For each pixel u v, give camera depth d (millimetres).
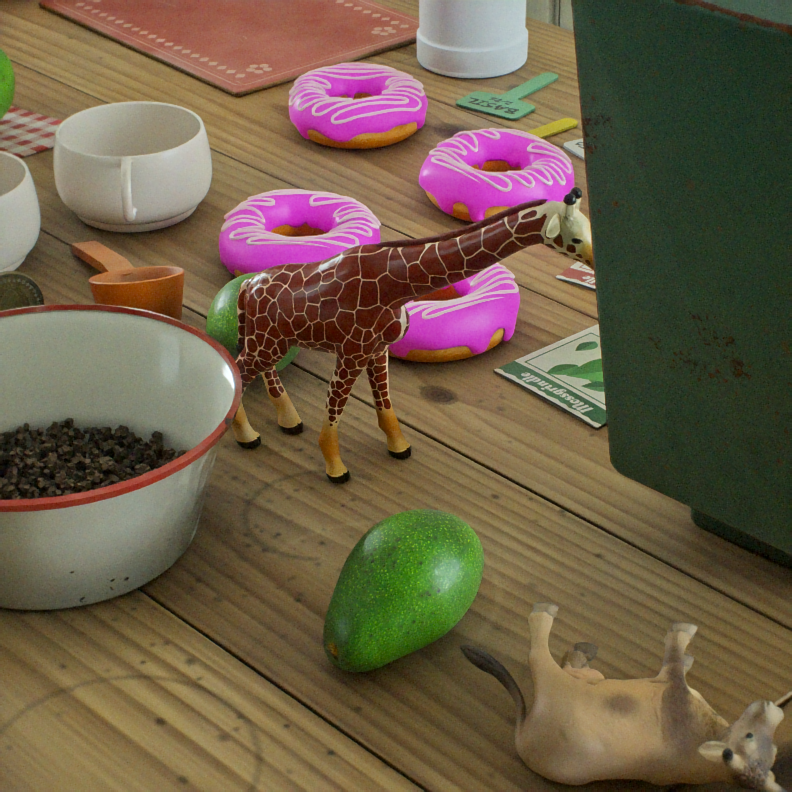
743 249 732
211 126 1394
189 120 1273
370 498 962
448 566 828
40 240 1229
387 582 821
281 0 1624
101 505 836
